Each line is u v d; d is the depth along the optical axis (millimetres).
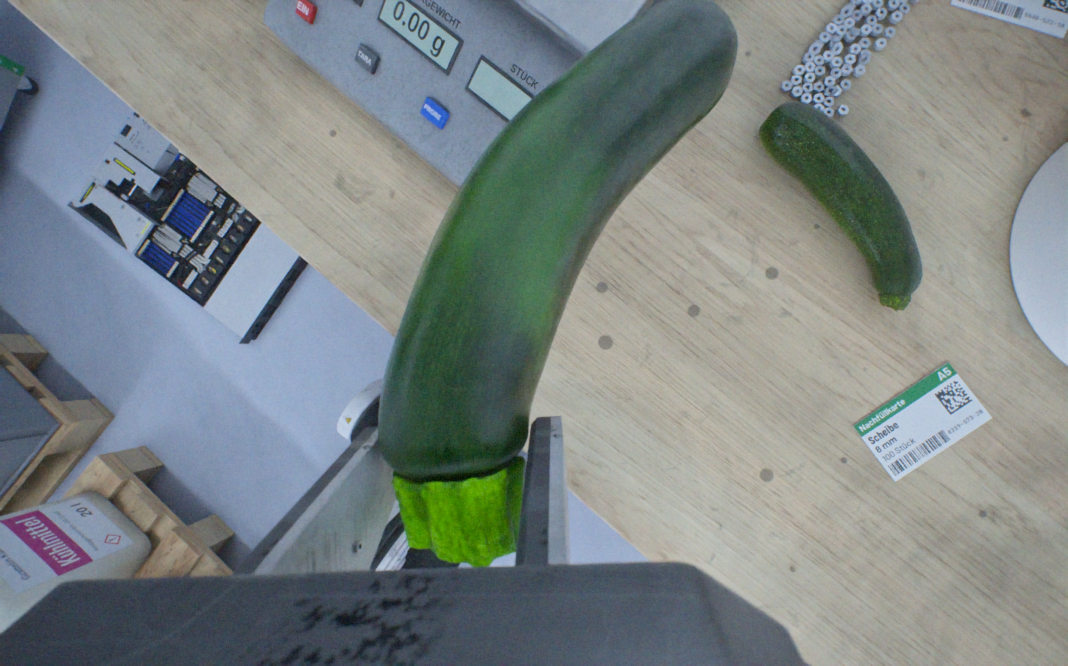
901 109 366
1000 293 354
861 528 356
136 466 1296
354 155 405
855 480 358
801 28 376
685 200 378
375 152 404
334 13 349
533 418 382
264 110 415
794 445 363
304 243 406
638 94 115
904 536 353
